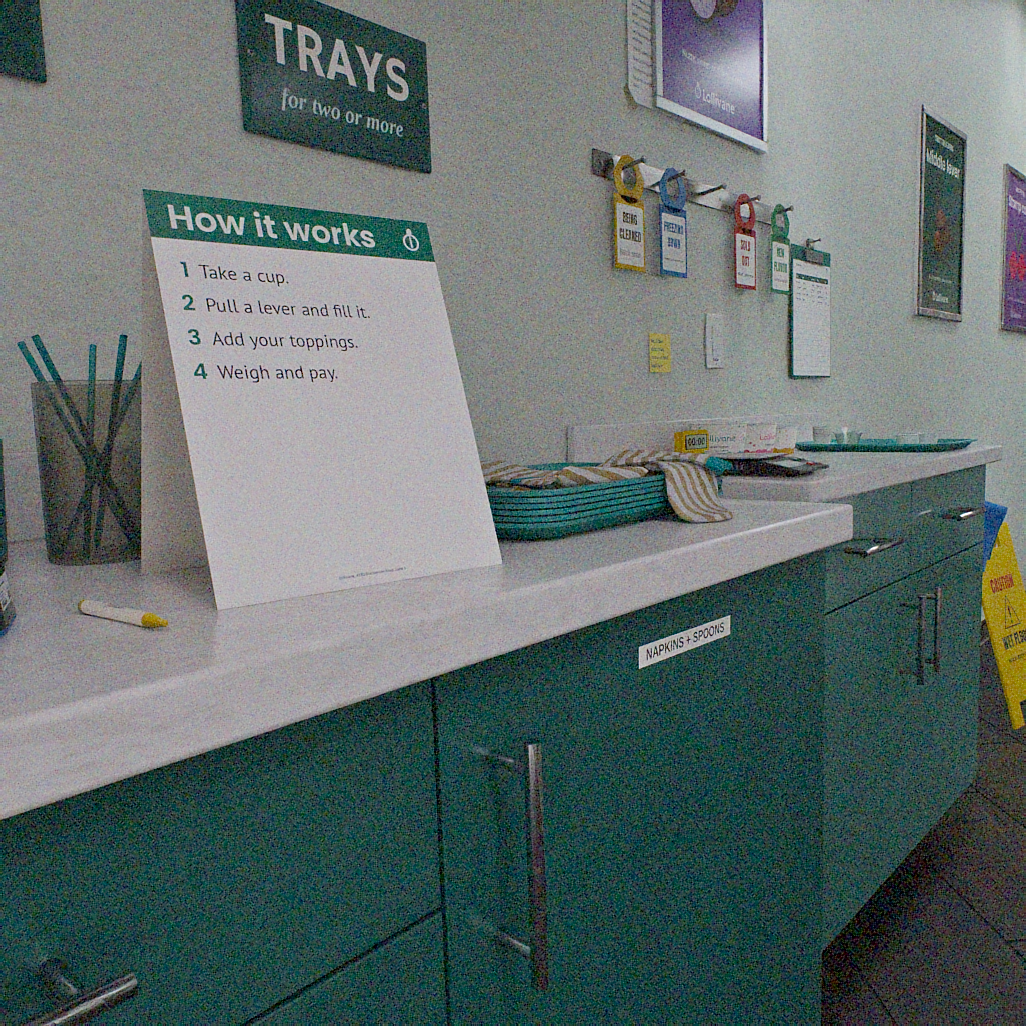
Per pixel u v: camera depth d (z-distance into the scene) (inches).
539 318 57.73
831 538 36.12
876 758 62.21
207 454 21.52
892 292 104.16
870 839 62.25
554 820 25.14
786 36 80.84
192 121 39.53
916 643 67.23
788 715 36.33
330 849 19.30
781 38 80.15
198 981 17.12
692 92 69.05
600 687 26.43
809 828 38.59
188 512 26.28
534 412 57.89
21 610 21.56
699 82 69.72
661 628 28.75
